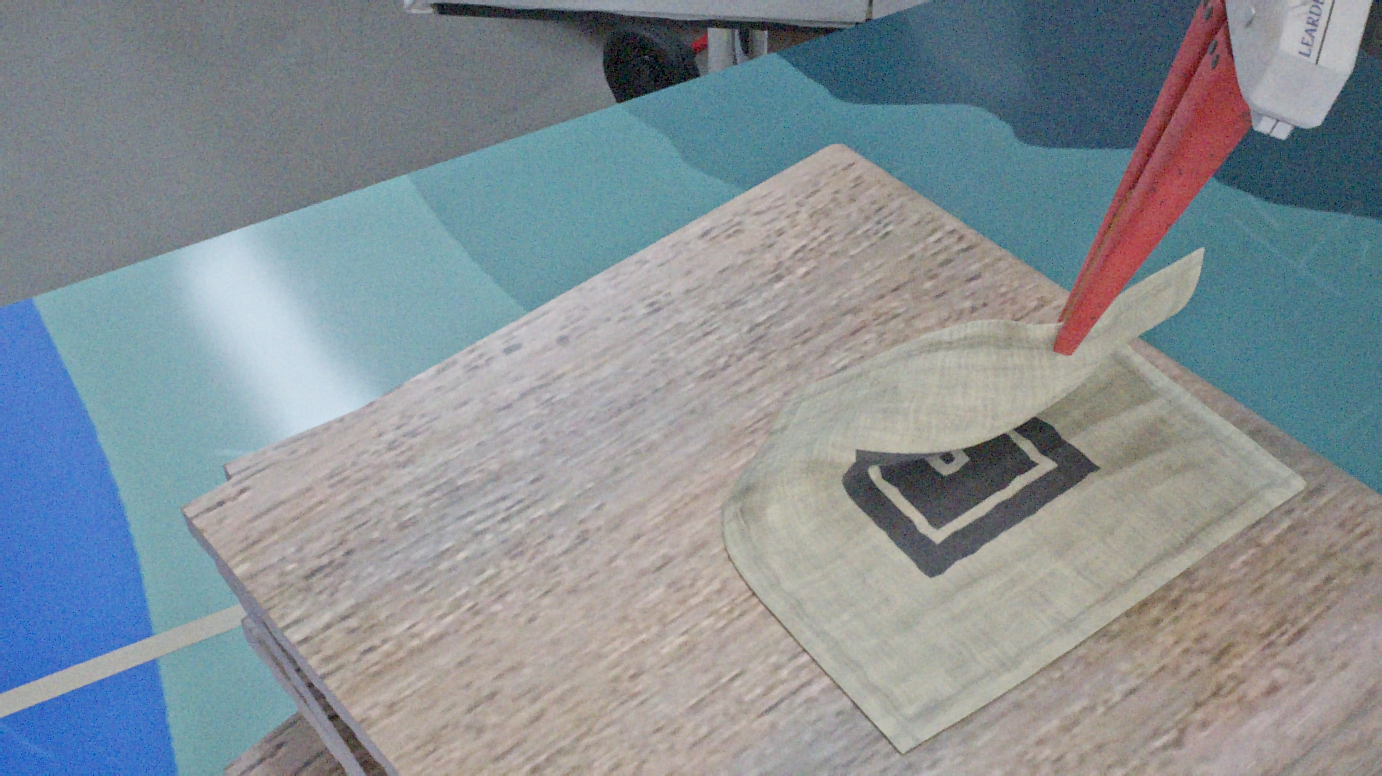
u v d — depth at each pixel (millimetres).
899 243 773
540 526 675
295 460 709
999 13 1358
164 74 2632
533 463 698
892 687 611
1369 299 1118
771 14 1548
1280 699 598
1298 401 1055
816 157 819
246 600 678
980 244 769
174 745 894
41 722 905
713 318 748
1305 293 1123
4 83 2621
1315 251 1152
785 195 801
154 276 1153
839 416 665
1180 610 626
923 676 613
